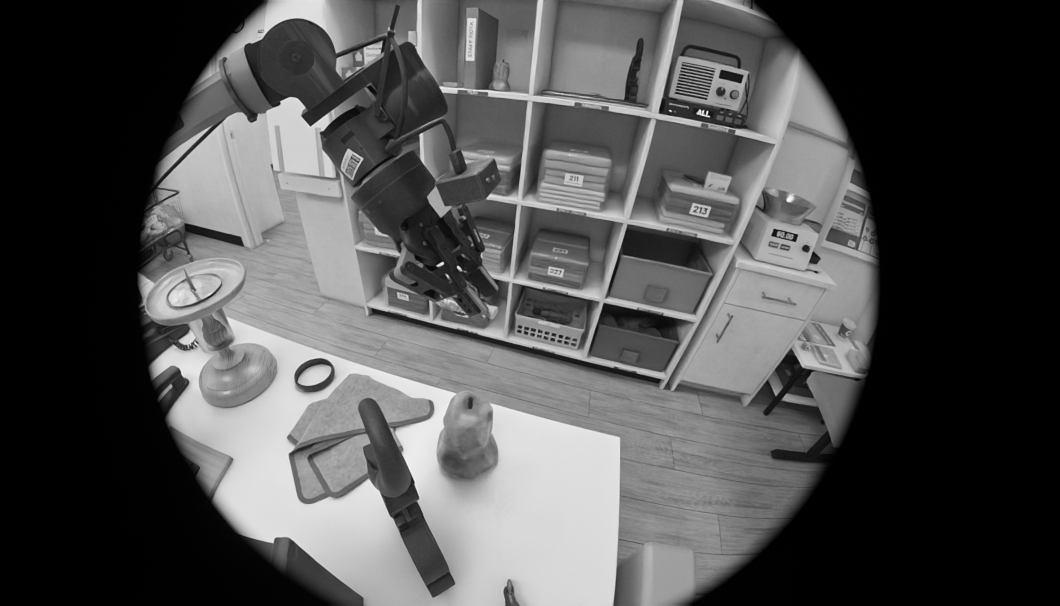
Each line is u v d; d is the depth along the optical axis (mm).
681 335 1643
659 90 1069
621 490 1294
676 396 1740
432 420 530
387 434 231
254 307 2038
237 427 468
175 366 494
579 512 426
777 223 1243
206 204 2555
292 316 2009
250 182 2679
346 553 352
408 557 360
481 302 341
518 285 1905
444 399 567
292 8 1220
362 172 271
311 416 492
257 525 353
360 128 261
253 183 2713
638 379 1829
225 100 202
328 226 1869
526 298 2082
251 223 2593
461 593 333
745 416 1637
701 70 1062
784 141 1328
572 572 361
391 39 233
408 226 293
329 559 342
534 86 1177
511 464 479
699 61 1047
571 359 1881
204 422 460
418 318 1974
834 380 1282
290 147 1535
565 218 1801
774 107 1062
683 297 1487
